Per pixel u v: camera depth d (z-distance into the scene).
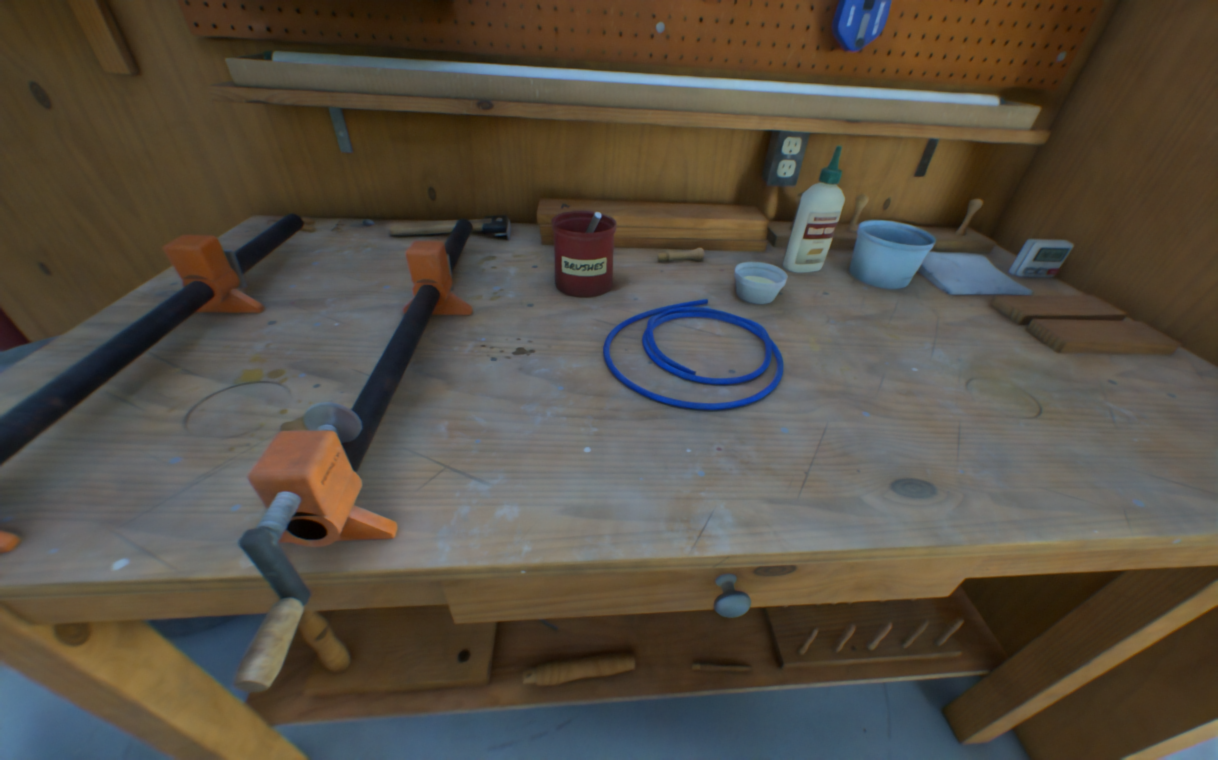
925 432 0.513
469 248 0.827
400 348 0.490
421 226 0.844
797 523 0.408
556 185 0.913
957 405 0.554
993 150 0.940
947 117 0.777
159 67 0.752
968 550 0.405
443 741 0.934
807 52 0.792
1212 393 0.606
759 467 0.458
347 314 0.633
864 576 0.472
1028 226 0.968
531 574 0.372
